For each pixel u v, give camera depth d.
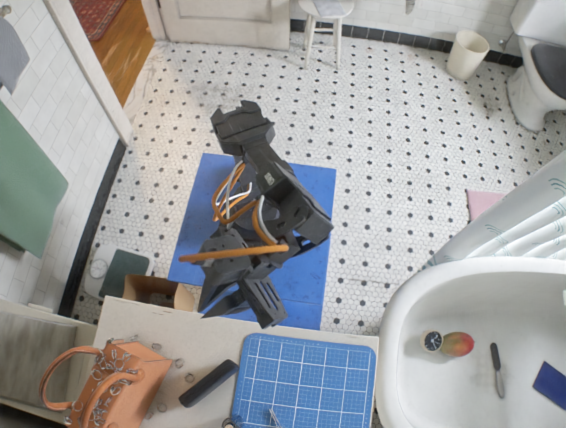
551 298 1.321
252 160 0.595
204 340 0.826
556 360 1.340
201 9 2.136
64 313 1.582
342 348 0.811
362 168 1.950
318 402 0.760
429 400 1.307
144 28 2.517
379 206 1.852
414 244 1.760
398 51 2.355
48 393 0.914
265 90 2.198
